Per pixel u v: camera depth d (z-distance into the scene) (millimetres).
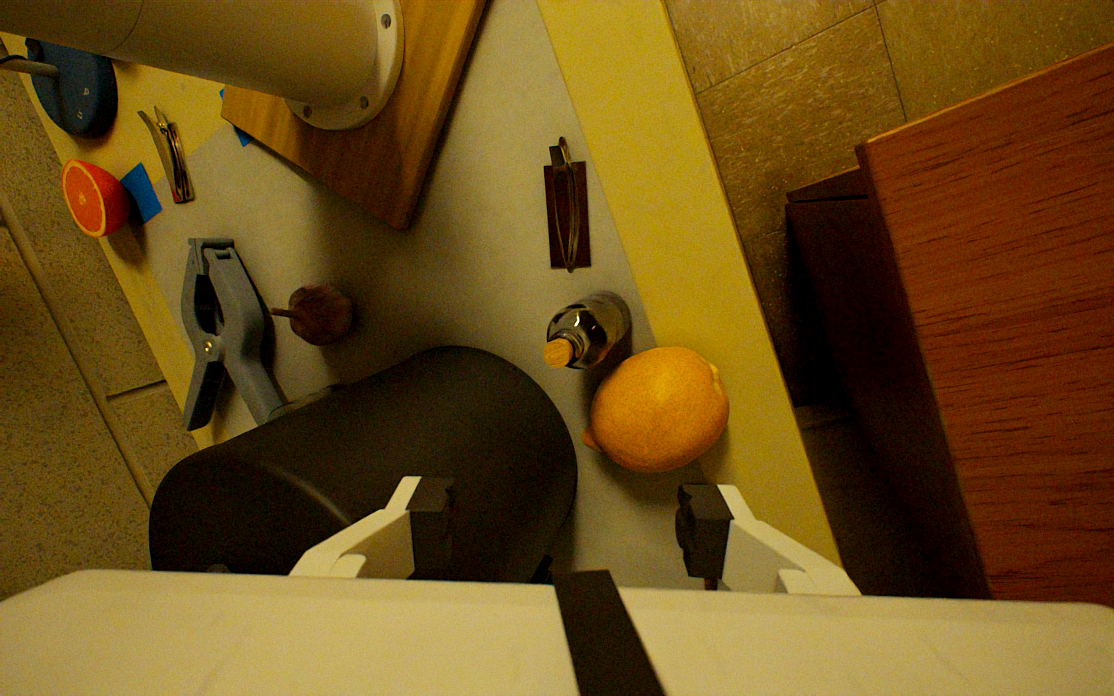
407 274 403
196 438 582
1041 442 231
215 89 432
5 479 454
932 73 810
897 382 383
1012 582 250
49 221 535
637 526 382
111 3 209
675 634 75
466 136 353
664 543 377
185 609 80
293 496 215
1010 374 228
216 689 67
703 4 907
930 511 418
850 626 77
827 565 100
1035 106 202
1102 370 216
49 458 483
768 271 980
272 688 67
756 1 875
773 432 325
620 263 334
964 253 223
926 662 71
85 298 544
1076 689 67
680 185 308
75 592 83
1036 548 242
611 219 329
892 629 76
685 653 72
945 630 76
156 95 462
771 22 875
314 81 317
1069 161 203
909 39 810
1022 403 230
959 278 226
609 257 336
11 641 74
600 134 318
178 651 72
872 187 233
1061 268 212
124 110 484
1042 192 208
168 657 72
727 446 340
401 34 334
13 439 465
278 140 403
